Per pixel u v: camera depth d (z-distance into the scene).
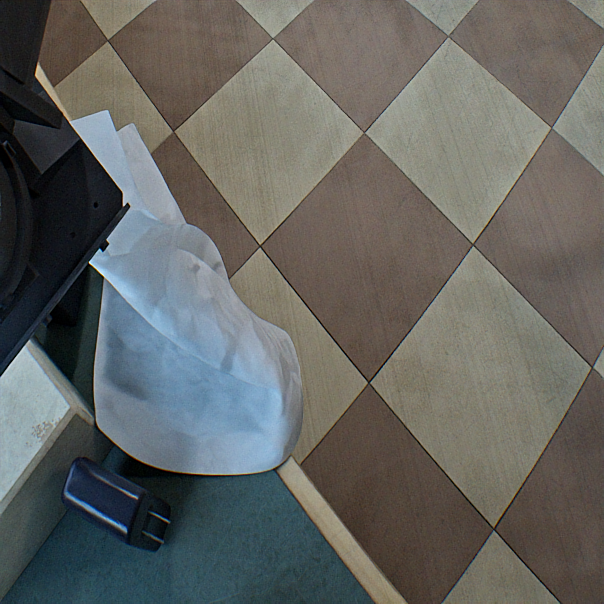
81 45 1.464
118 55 1.438
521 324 0.991
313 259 1.111
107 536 0.416
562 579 0.744
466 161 1.188
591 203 1.098
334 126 1.269
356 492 0.875
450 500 0.847
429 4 1.426
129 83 1.385
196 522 0.420
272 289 1.087
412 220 1.132
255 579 0.393
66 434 0.385
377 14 1.425
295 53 1.385
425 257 1.088
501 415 0.910
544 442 0.872
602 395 0.895
